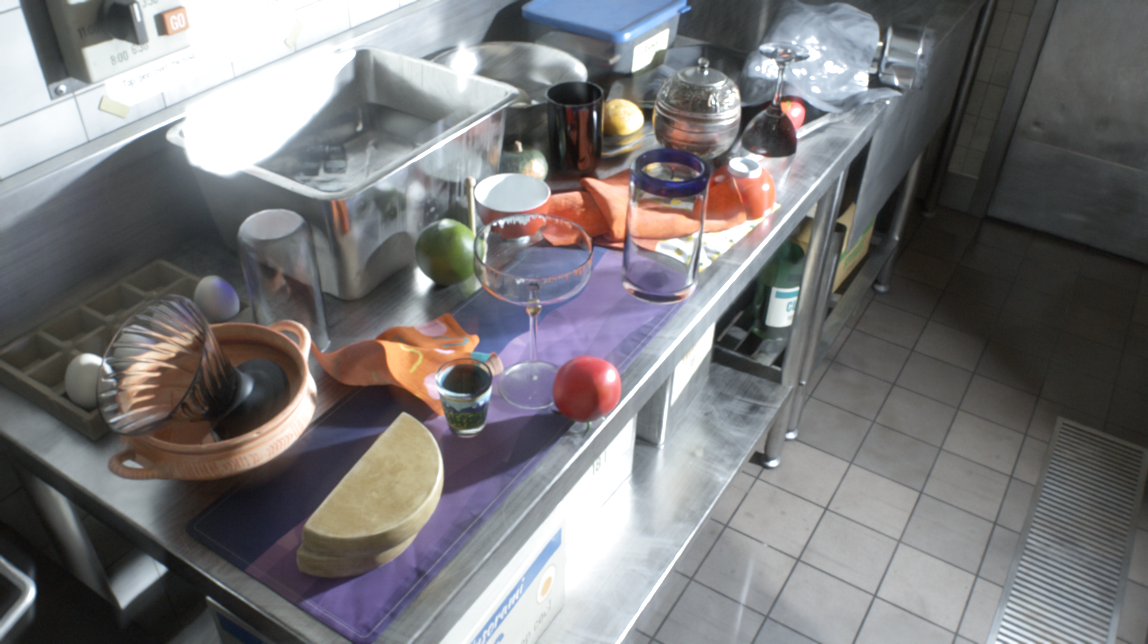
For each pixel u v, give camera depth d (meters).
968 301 2.413
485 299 1.012
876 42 1.436
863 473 1.920
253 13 1.089
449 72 1.127
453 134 0.996
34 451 0.818
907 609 1.659
